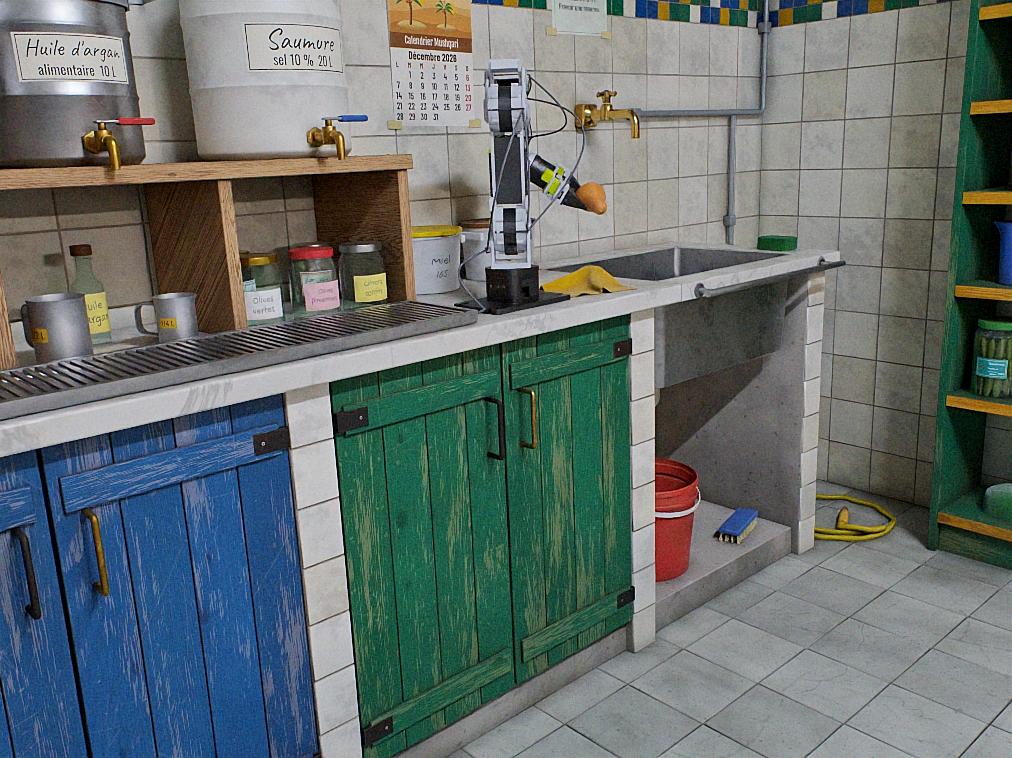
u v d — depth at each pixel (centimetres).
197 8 155.1
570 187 198.1
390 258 180.7
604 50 251.3
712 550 247.4
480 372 167.1
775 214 309.1
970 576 245.0
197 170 146.6
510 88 171.9
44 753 125.3
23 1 133.9
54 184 133.0
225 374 132.8
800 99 294.6
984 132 238.5
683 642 218.0
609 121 256.9
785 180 304.0
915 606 230.8
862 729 184.4
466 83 220.9
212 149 161.1
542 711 194.8
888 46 271.3
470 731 184.0
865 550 262.2
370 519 156.2
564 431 186.0
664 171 276.4
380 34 203.1
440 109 216.9
